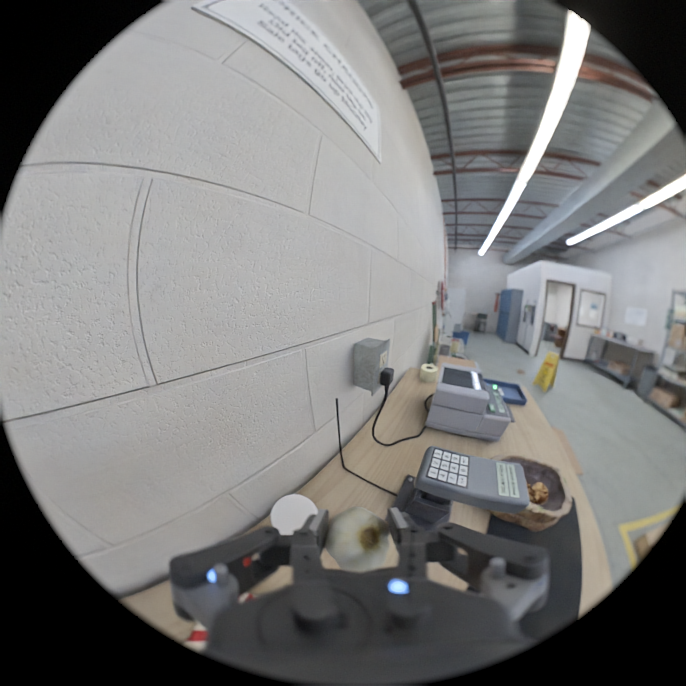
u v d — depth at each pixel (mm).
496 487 91
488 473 114
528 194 1630
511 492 75
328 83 121
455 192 1996
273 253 173
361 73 172
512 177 1449
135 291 53
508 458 181
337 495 202
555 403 1034
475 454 264
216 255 115
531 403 379
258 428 166
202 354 112
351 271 319
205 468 90
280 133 119
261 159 118
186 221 79
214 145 68
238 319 147
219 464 107
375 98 270
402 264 592
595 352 1330
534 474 125
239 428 142
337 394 326
